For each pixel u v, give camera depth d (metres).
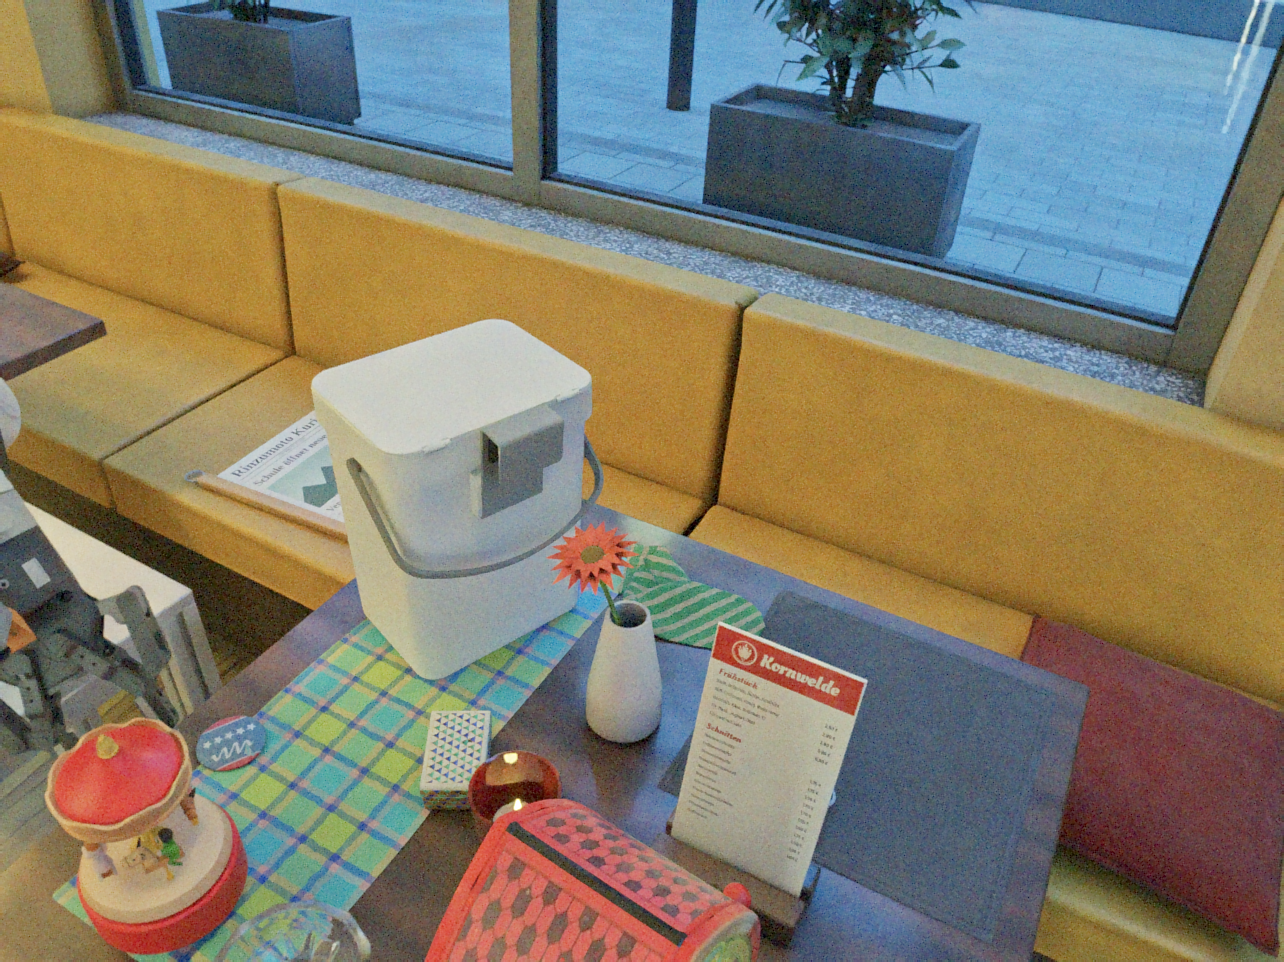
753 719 0.655
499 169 1.810
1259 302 1.147
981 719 0.860
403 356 0.822
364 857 0.722
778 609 0.966
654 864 0.502
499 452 0.712
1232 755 1.069
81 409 1.726
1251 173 1.215
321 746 0.803
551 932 0.453
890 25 3.019
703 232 1.656
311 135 1.979
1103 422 1.228
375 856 0.723
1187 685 1.166
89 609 0.618
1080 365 1.375
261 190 1.768
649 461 1.616
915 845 0.751
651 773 0.799
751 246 1.625
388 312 1.750
